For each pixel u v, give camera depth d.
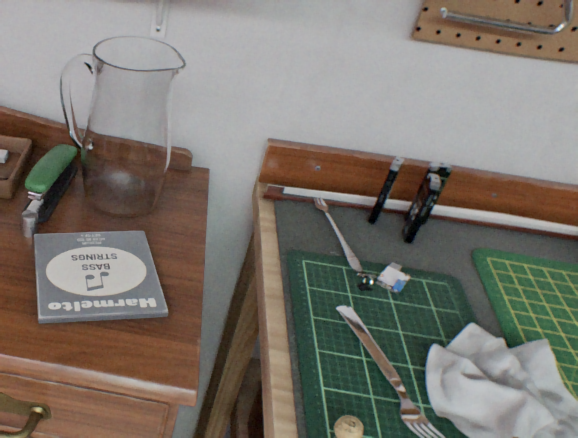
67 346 0.615
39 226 0.772
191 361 0.610
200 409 1.305
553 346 0.661
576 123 0.786
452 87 0.789
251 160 0.911
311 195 0.876
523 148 0.820
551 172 0.833
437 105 0.808
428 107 0.812
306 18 0.772
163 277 0.709
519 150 0.823
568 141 0.802
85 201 0.824
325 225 0.823
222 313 1.118
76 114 0.918
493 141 0.823
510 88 0.775
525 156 0.827
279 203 0.859
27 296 0.669
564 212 0.845
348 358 0.630
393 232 0.820
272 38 0.795
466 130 0.821
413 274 0.747
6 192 0.807
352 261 0.753
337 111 0.840
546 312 0.705
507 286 0.739
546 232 0.830
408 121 0.830
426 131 0.833
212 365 1.211
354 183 0.881
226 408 1.084
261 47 0.805
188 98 0.868
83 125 0.927
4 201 0.811
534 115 0.790
